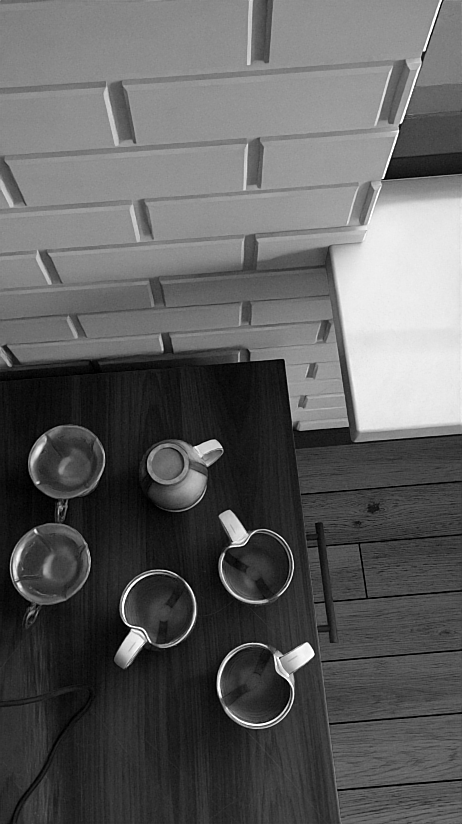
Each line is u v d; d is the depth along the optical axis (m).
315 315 0.947
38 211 0.686
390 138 0.625
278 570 0.878
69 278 0.804
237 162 0.637
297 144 0.622
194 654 0.867
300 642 0.871
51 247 0.741
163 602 0.880
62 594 0.815
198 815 0.811
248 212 0.713
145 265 0.791
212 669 0.861
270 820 0.809
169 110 0.570
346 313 0.751
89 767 0.828
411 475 1.512
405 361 0.732
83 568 0.826
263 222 0.732
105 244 0.743
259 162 0.644
